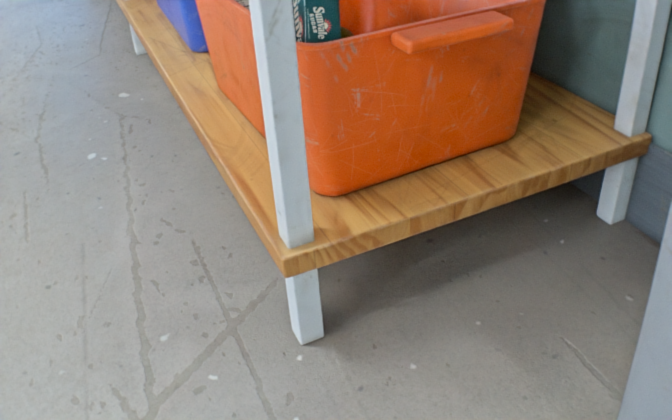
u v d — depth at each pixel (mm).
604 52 706
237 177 646
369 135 576
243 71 681
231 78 744
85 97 1152
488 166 636
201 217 802
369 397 553
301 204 524
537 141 673
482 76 601
